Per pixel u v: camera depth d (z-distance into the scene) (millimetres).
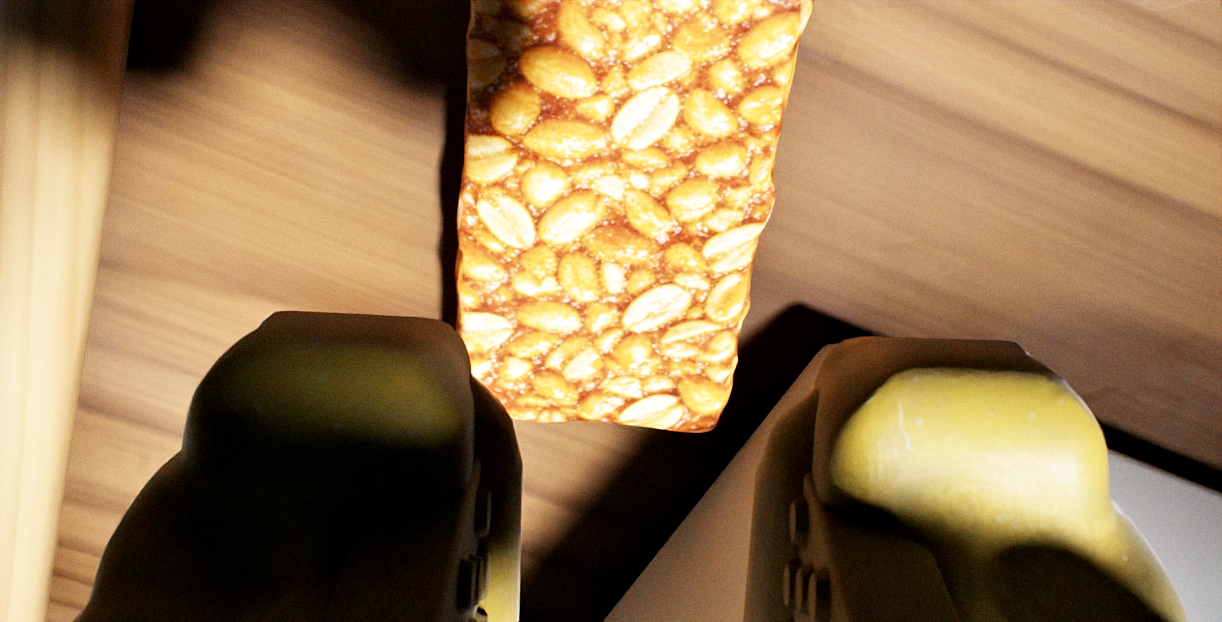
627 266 231
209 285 255
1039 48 221
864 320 256
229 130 235
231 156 238
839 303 254
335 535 84
